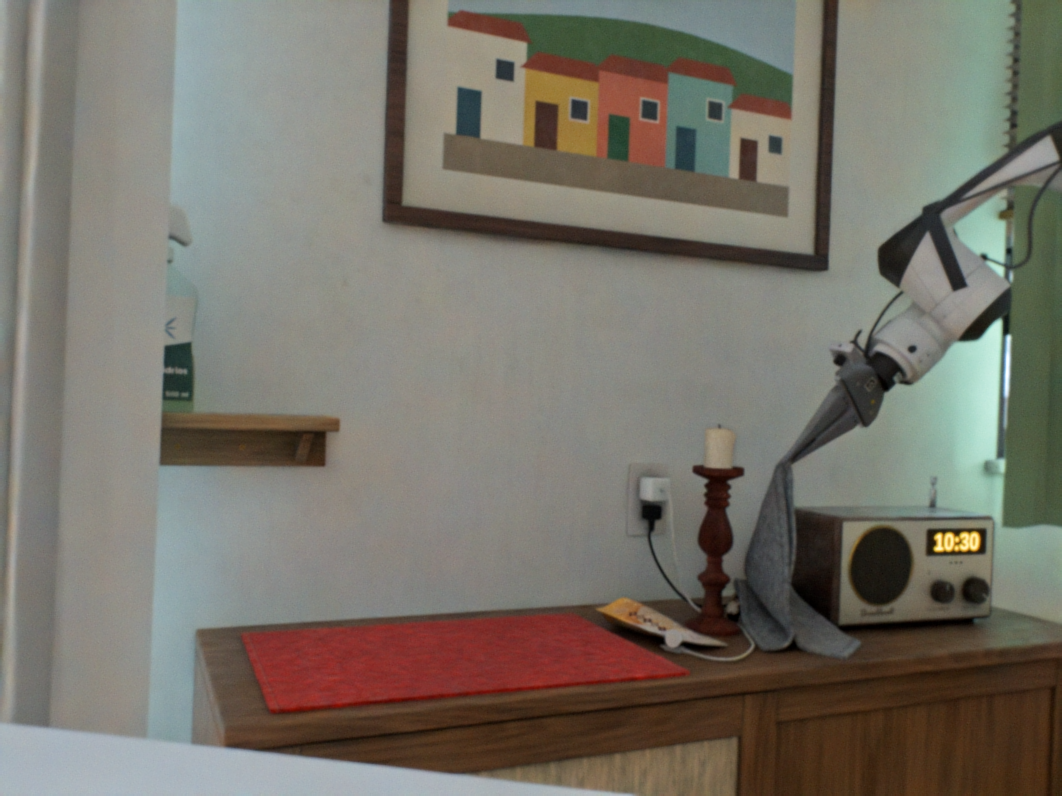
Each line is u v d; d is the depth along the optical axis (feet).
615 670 3.469
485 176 4.404
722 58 4.944
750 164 5.034
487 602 4.497
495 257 4.477
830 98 5.202
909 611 4.394
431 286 4.347
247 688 3.138
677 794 3.485
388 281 4.262
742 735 3.581
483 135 4.396
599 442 4.733
